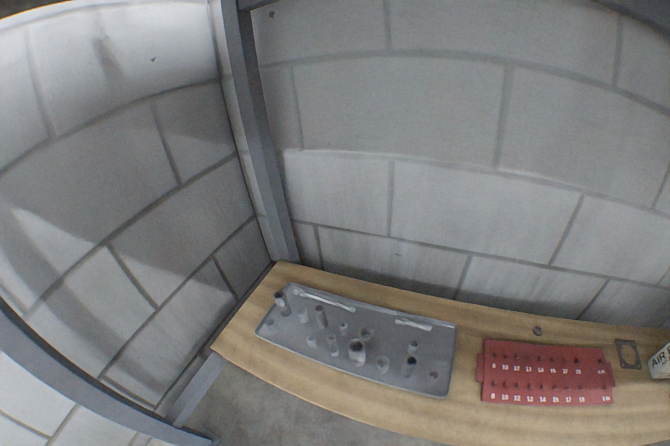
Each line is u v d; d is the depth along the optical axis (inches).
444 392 13.67
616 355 11.22
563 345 13.99
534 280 18.96
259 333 19.00
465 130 14.92
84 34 7.35
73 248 10.49
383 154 18.58
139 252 15.64
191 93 17.14
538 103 11.56
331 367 16.12
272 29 15.24
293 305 21.27
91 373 11.04
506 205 16.58
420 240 21.92
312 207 24.80
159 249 17.43
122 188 13.59
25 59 4.52
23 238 7.06
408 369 13.83
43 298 8.34
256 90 16.61
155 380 16.91
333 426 18.08
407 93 15.07
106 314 12.92
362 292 21.97
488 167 15.66
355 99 16.75
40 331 7.77
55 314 9.03
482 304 23.32
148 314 16.63
